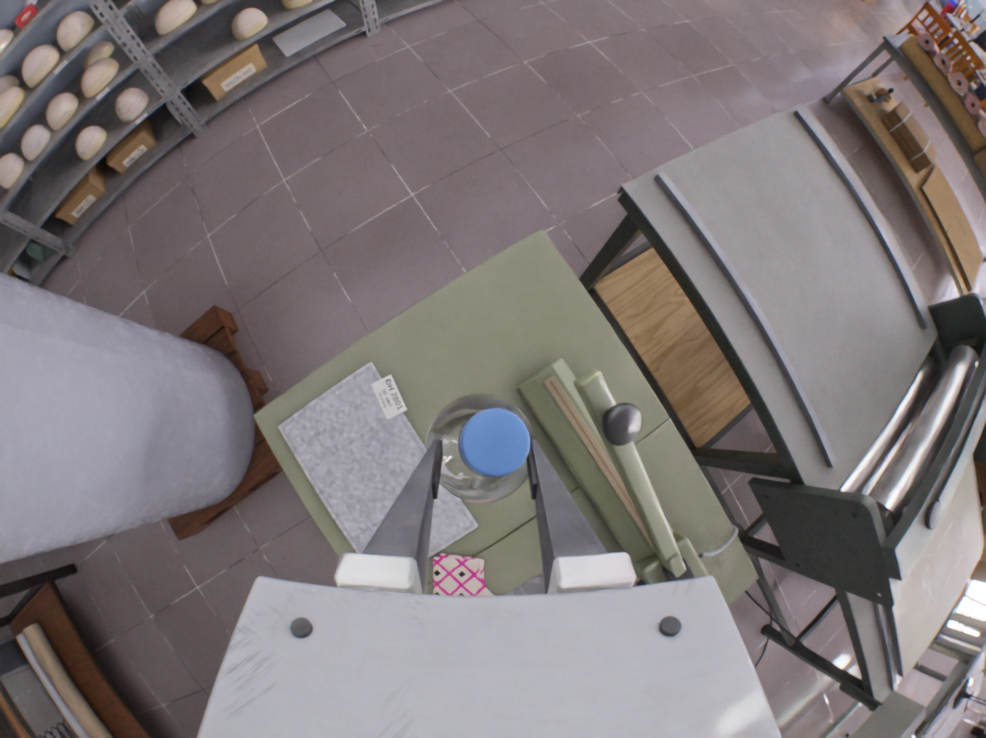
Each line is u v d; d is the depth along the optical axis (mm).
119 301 1431
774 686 1440
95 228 1455
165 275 1466
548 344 671
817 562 801
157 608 1278
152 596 1284
